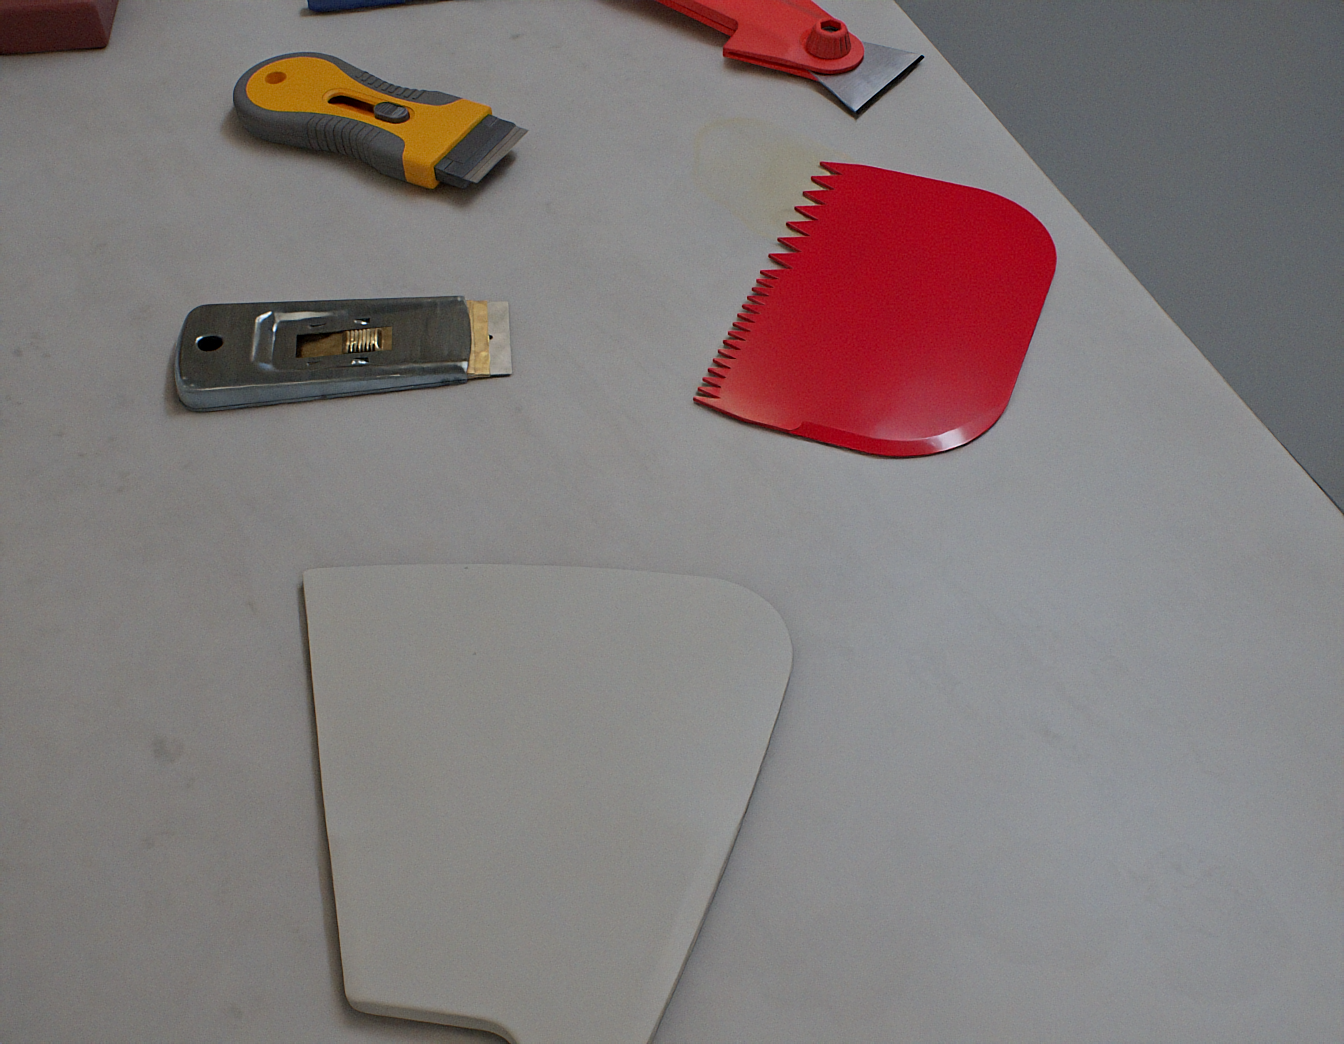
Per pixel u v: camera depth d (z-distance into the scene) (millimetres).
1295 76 926
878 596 465
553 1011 374
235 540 487
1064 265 564
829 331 540
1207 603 460
